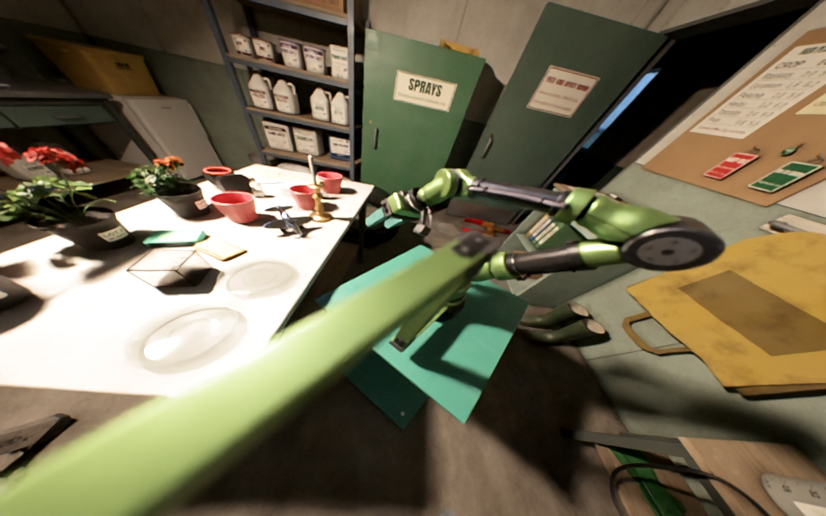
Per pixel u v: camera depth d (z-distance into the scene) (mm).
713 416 809
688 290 899
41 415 736
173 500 52
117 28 1649
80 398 787
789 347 658
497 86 1804
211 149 2317
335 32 1597
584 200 253
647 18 1453
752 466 579
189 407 59
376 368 1053
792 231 700
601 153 3327
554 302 1587
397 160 2017
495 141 1971
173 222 609
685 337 877
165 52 1754
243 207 616
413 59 1424
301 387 68
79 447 50
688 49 2505
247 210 633
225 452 55
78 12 1590
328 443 813
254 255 563
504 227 2751
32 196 398
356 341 83
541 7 1441
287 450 778
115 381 310
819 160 709
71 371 310
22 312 358
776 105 840
